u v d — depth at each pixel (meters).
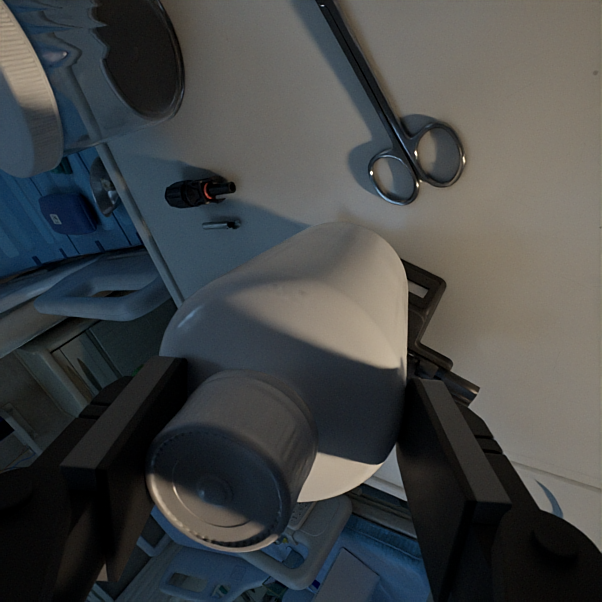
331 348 0.082
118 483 0.059
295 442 0.069
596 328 0.185
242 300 0.084
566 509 0.260
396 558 1.221
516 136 0.161
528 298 0.196
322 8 0.171
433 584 0.064
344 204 0.227
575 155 0.154
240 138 0.242
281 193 0.248
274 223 0.266
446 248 0.206
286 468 0.064
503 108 0.158
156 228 0.351
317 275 0.088
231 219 0.288
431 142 0.181
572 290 0.182
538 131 0.156
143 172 0.316
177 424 0.064
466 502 0.056
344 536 1.349
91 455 0.057
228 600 2.186
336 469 0.090
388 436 0.087
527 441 0.247
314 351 0.082
